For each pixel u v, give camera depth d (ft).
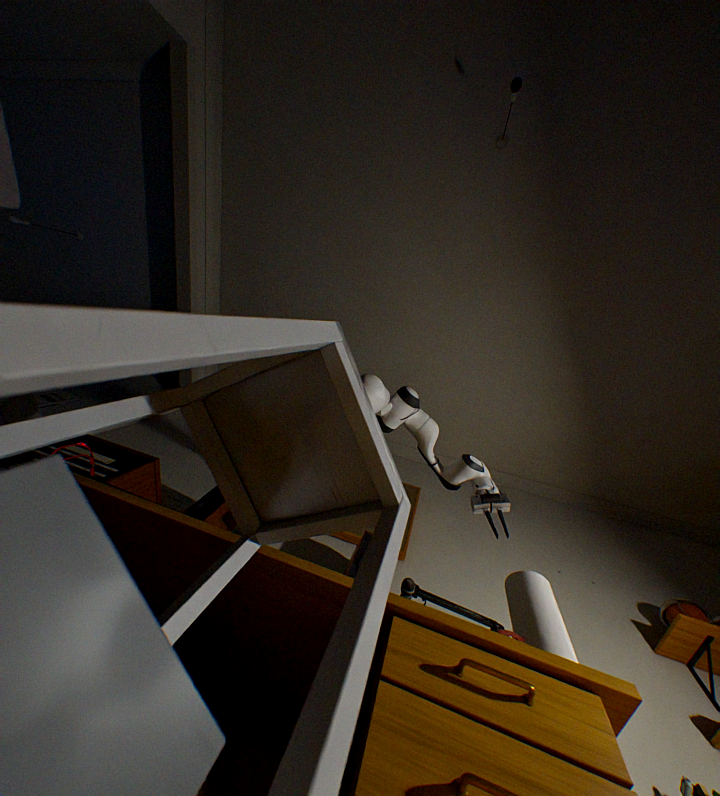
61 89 9.847
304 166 8.511
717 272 6.805
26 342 0.451
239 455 2.088
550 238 7.451
